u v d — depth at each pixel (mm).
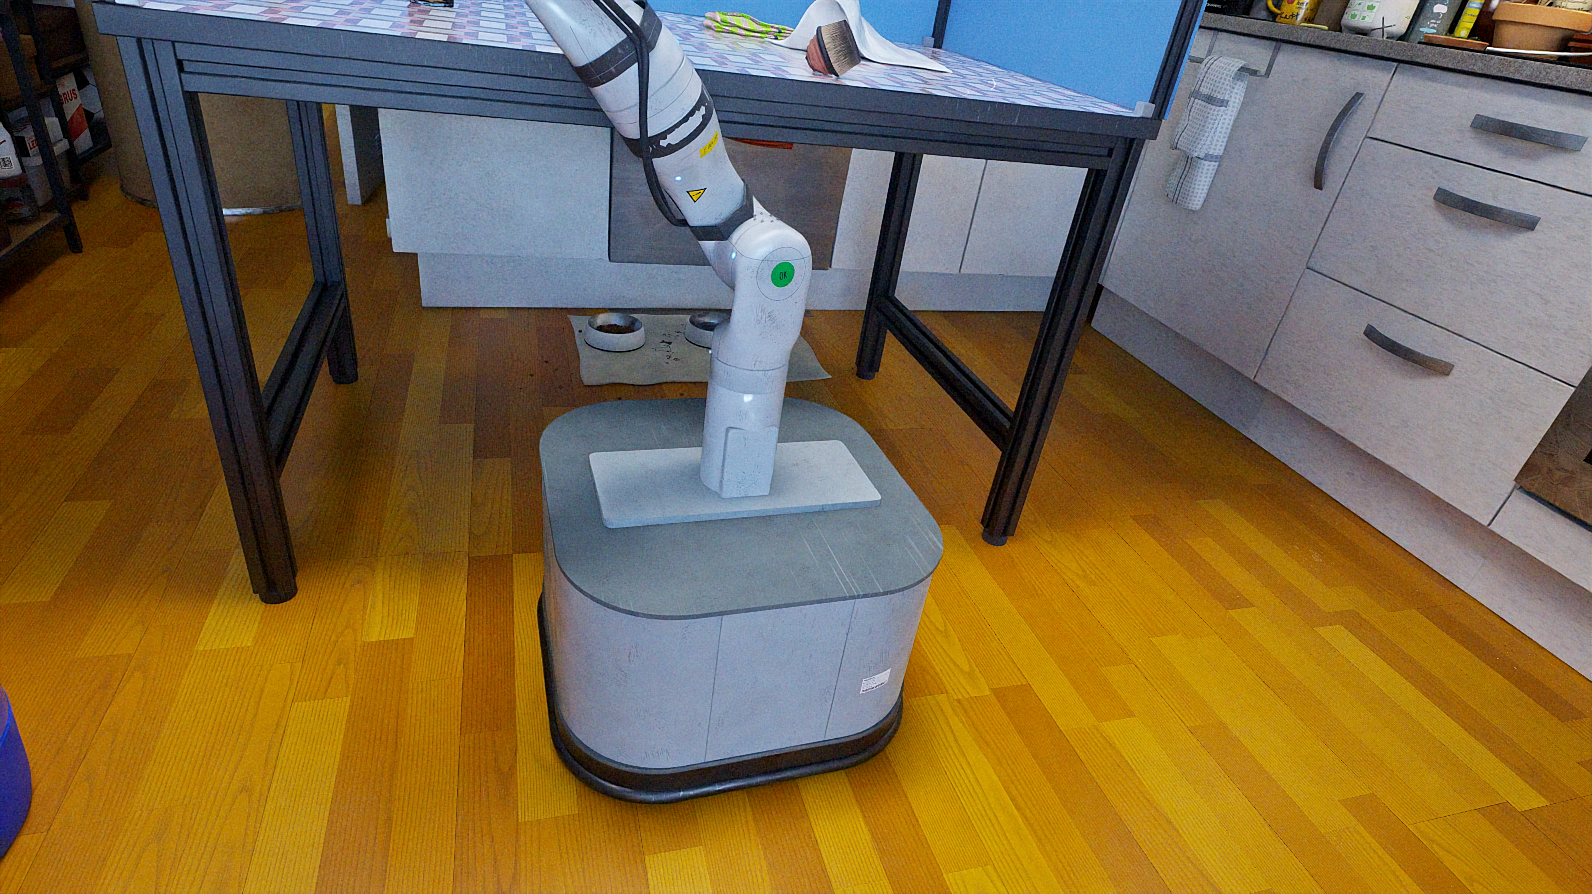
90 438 1470
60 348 1714
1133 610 1457
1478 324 1554
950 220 2352
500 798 985
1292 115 1906
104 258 2115
